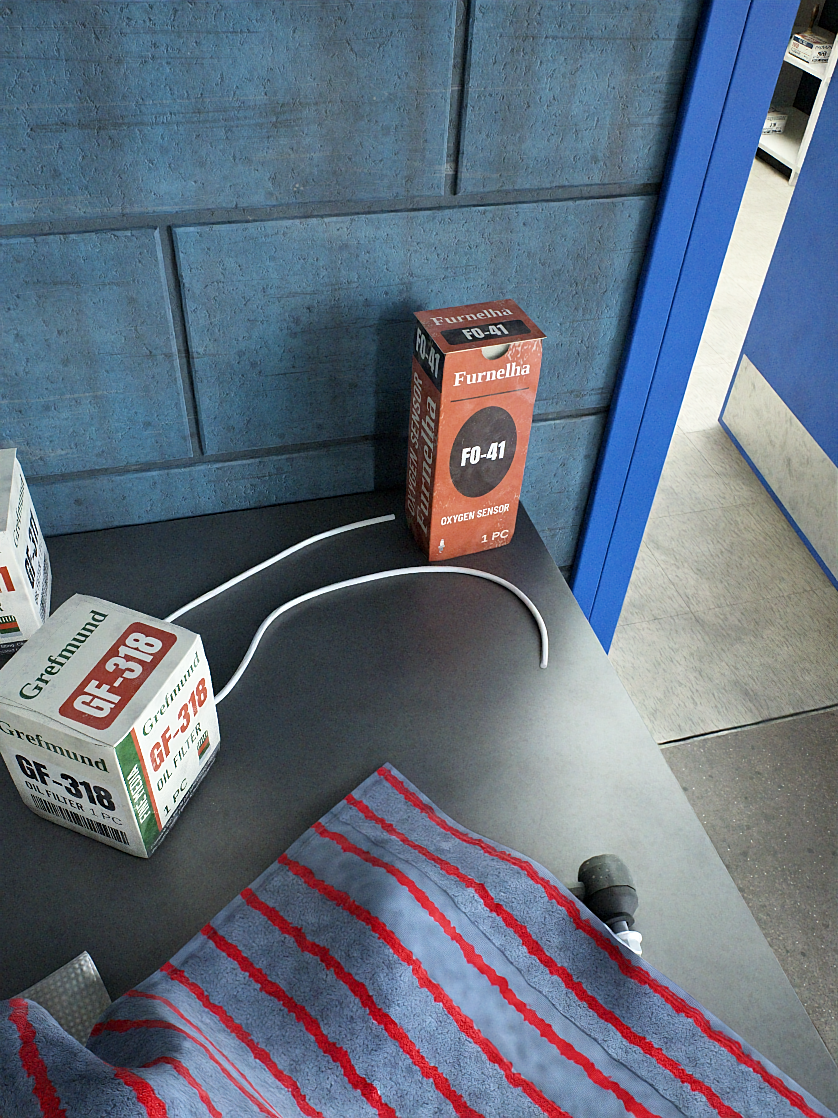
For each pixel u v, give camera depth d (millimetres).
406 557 761
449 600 727
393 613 714
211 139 587
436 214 663
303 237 648
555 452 857
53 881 542
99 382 681
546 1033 489
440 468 689
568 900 524
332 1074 465
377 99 599
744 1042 489
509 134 638
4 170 566
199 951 512
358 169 627
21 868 547
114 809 520
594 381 811
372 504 809
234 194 615
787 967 1412
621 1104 466
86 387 681
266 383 721
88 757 488
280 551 759
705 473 2326
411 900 509
